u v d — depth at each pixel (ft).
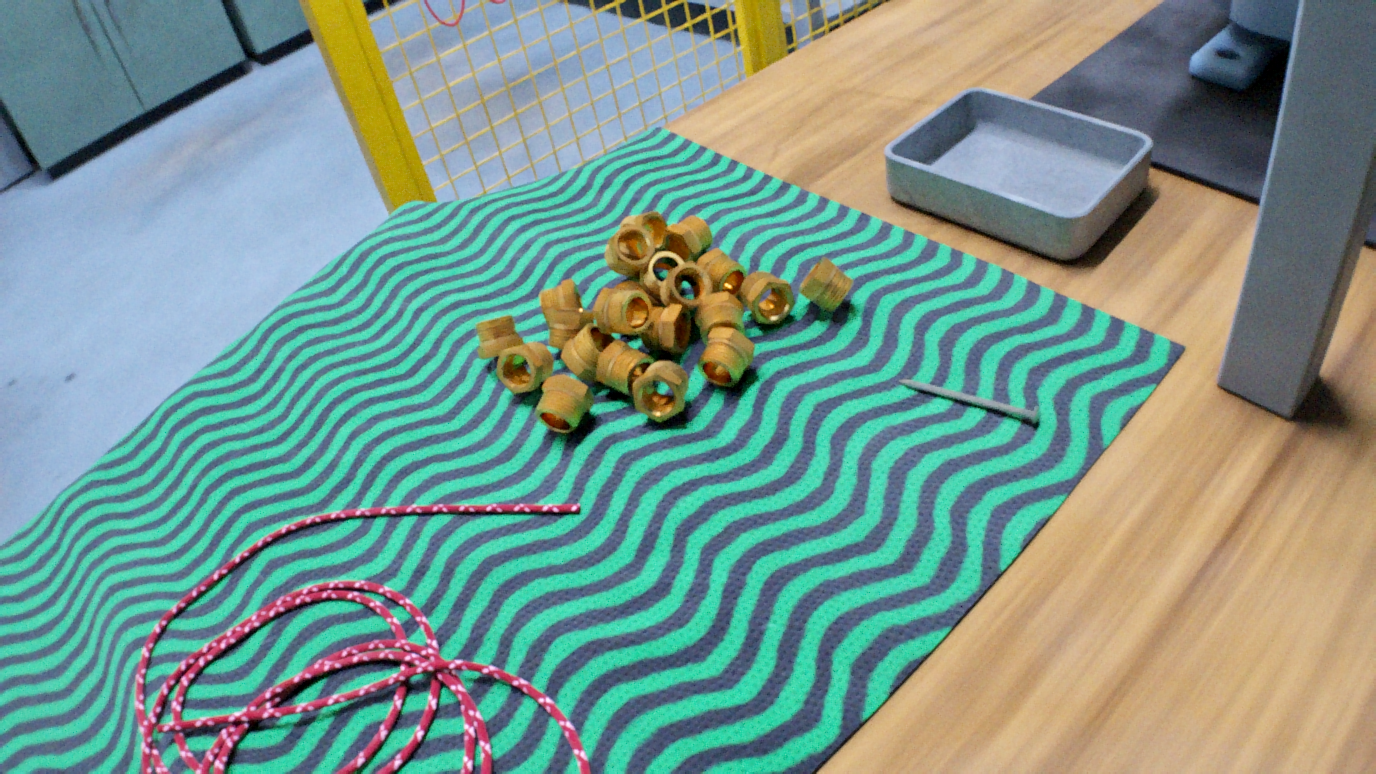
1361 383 0.935
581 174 1.564
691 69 7.473
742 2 5.637
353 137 7.779
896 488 0.956
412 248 1.477
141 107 9.109
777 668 0.826
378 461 1.125
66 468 5.062
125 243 7.223
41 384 5.836
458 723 0.835
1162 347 1.035
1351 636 0.726
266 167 7.713
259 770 0.789
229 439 1.211
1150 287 1.120
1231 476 0.885
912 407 1.037
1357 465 0.858
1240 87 1.410
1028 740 0.732
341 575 0.996
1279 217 0.804
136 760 0.843
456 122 7.553
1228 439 0.921
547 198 1.527
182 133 8.926
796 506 0.962
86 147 9.014
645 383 1.058
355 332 1.344
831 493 0.967
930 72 1.654
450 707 0.849
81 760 0.854
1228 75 1.414
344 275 1.443
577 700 0.835
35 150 8.484
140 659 0.910
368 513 1.051
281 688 0.869
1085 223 1.136
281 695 0.872
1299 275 0.819
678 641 0.866
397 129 4.457
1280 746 0.672
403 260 1.457
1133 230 1.211
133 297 6.470
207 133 8.734
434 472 1.094
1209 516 0.856
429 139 7.406
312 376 1.284
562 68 7.992
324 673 0.893
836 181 1.424
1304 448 0.889
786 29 7.786
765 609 0.876
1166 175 1.294
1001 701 0.764
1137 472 0.915
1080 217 1.126
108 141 9.161
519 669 0.870
